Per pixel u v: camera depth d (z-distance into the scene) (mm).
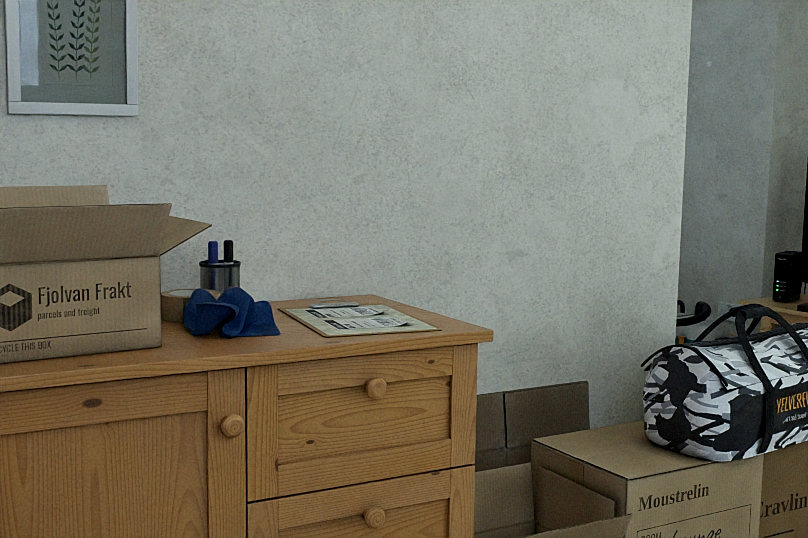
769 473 2551
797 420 2468
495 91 2498
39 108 1977
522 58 2524
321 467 1841
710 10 5264
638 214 2765
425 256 2457
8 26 1928
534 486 2503
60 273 1657
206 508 1752
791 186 5091
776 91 4962
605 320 2753
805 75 5046
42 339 1654
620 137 2704
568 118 2614
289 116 2247
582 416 2731
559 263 2655
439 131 2435
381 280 2407
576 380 2728
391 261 2414
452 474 1982
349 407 1863
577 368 2726
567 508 2379
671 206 2819
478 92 2474
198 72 2137
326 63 2274
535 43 2538
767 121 4993
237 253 2226
